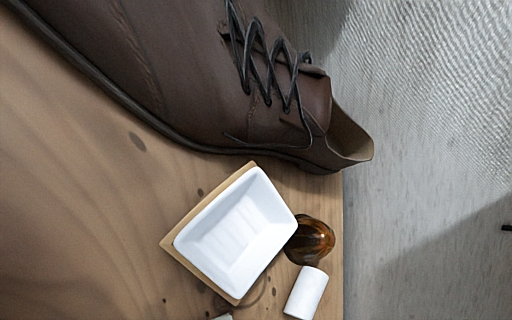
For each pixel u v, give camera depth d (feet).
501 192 0.700
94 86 0.381
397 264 1.169
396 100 0.788
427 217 0.956
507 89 0.618
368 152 0.786
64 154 0.368
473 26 0.632
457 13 0.645
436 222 0.939
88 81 0.378
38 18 0.332
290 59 0.421
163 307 0.552
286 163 0.755
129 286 0.463
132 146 0.413
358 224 1.216
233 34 0.389
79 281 0.401
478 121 0.667
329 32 0.866
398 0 0.715
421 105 0.745
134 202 0.430
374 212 1.122
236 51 0.395
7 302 0.364
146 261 0.480
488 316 0.941
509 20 0.598
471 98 0.661
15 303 0.368
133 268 0.460
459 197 0.814
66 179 0.371
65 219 0.376
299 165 0.773
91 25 0.331
